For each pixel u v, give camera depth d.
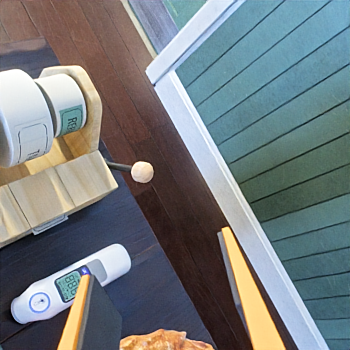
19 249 0.427
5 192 0.387
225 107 1.626
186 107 1.768
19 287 0.415
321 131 1.376
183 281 1.617
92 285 0.132
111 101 1.706
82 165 0.442
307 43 1.295
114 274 0.443
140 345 0.359
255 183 1.666
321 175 1.440
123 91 1.760
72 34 1.706
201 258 1.703
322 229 1.521
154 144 1.760
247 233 1.797
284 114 1.450
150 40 1.932
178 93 1.771
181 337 0.369
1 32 1.525
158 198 1.680
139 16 1.921
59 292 0.394
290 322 1.818
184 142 1.861
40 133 0.373
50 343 0.414
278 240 1.697
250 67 1.476
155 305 0.494
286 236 1.656
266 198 1.655
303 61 1.327
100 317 0.130
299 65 1.342
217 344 1.611
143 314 0.481
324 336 1.716
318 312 1.689
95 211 0.490
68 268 0.416
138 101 1.788
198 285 1.651
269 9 1.342
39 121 0.368
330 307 1.635
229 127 1.650
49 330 0.418
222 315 1.669
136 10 1.920
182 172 1.798
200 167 1.849
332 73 1.275
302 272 1.668
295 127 1.439
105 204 0.500
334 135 1.349
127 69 1.813
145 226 0.522
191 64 1.667
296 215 1.581
